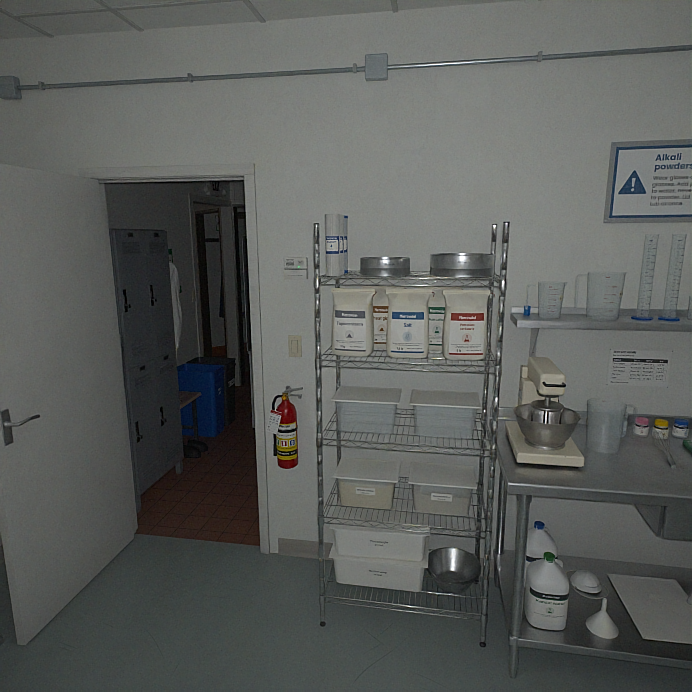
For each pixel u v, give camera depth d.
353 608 2.503
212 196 5.360
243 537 3.095
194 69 2.466
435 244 2.440
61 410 2.447
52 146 2.669
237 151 2.511
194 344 5.063
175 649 2.263
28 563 2.282
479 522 2.607
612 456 2.104
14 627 2.401
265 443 2.806
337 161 2.439
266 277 2.616
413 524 2.210
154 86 2.516
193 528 3.194
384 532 2.315
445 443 2.633
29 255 2.229
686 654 1.982
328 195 2.479
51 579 2.423
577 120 2.232
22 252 2.191
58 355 2.416
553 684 2.082
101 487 2.762
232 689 2.063
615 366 2.410
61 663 2.197
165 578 2.730
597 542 2.603
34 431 2.288
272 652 2.243
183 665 2.179
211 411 4.585
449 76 2.282
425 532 2.204
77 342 2.540
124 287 3.117
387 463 2.444
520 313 2.412
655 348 2.367
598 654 2.007
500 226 2.373
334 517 2.267
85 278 2.583
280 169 2.493
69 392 2.496
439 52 2.270
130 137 2.588
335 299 2.158
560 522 2.614
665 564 2.566
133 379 3.239
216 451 4.337
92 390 2.662
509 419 2.519
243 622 2.416
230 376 4.885
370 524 2.243
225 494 3.612
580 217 2.308
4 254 2.102
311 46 2.355
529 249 2.372
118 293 3.084
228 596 2.591
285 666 2.170
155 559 2.891
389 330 2.127
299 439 2.770
